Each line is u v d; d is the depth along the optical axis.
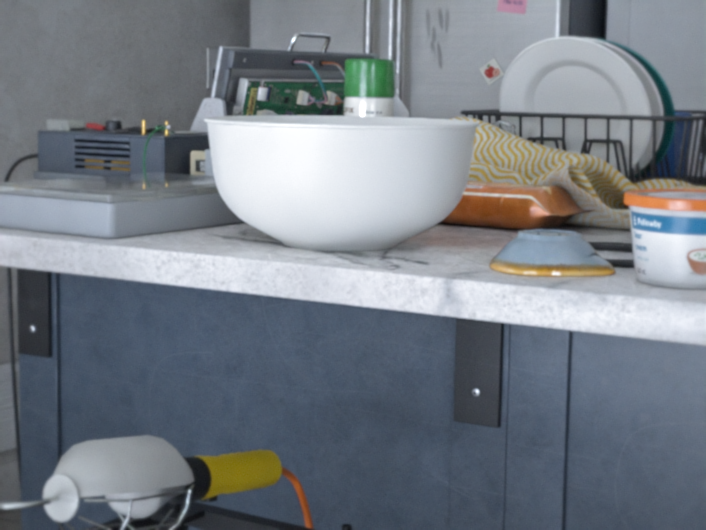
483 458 1.677
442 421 1.711
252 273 1.230
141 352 1.948
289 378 1.823
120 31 3.711
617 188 1.663
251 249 1.296
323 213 1.234
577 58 1.766
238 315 1.854
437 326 1.701
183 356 1.910
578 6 3.387
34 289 2.015
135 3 3.755
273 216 1.256
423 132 1.230
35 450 2.061
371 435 1.767
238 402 1.870
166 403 1.934
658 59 3.426
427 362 1.713
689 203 1.068
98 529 1.390
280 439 1.841
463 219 1.514
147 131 1.960
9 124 3.388
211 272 1.253
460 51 3.441
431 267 1.193
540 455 1.638
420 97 3.512
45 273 2.001
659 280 1.098
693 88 3.389
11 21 3.366
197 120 2.016
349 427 1.783
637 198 1.097
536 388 1.631
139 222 1.381
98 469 1.191
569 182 1.498
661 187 1.726
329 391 1.792
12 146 3.403
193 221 1.450
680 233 1.079
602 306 1.064
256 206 1.260
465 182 1.309
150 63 3.829
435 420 1.716
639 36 3.444
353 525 1.796
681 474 1.561
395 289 1.156
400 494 1.754
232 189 1.275
